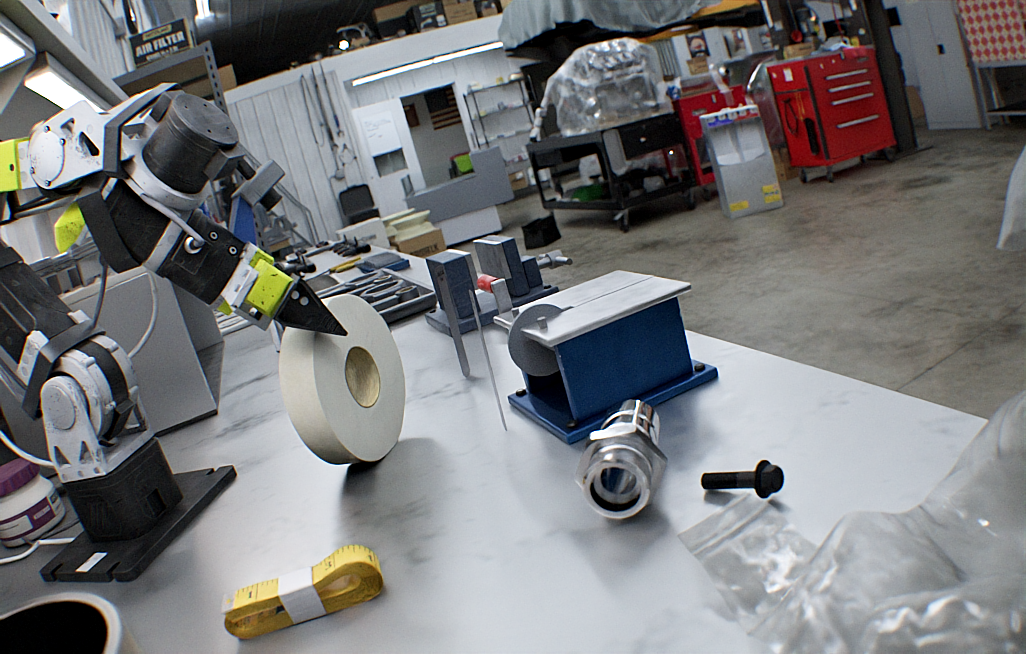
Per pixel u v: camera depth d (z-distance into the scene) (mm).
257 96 9235
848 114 6030
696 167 6679
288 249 4167
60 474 526
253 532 516
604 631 318
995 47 6231
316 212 9811
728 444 450
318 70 9447
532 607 351
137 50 2461
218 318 1611
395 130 10810
